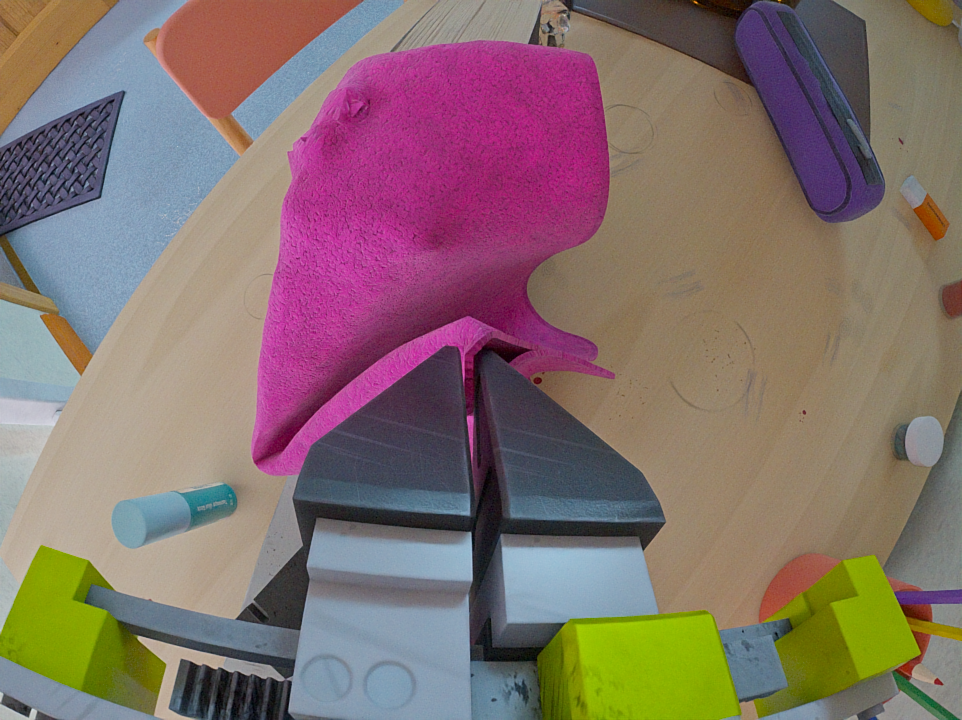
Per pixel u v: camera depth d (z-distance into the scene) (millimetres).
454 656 56
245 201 313
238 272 306
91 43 1153
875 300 304
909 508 283
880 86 332
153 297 304
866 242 310
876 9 349
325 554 60
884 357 298
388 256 126
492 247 144
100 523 283
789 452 290
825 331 300
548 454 81
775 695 69
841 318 302
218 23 369
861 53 335
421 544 64
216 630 63
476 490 95
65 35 1084
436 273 146
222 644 61
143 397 295
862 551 279
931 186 318
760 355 298
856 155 256
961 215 315
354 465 69
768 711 69
